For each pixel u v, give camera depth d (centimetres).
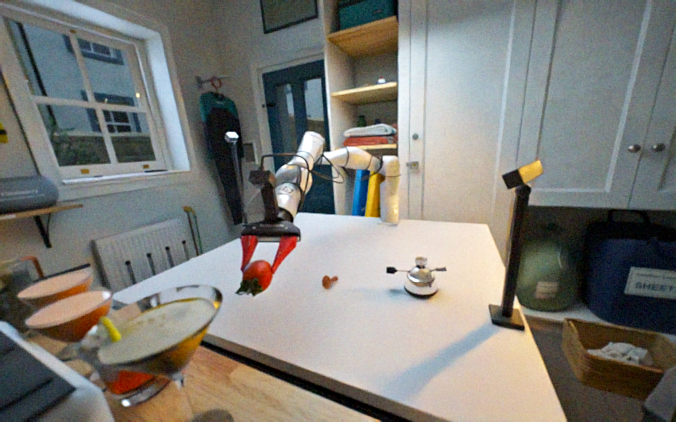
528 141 131.7
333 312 59.1
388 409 38.7
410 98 149.8
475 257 82.8
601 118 118.5
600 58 113.4
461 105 140.7
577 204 130.2
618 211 161.6
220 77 229.4
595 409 110.8
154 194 211.9
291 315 58.9
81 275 42.5
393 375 41.9
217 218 270.2
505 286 51.2
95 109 196.8
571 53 116.9
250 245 49.4
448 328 51.8
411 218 169.5
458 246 92.4
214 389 33.8
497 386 39.0
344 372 43.1
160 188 216.0
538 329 159.0
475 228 110.4
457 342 48.1
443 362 43.9
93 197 176.1
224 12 245.4
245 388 33.8
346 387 41.2
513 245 48.5
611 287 138.7
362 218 136.7
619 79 112.7
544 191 134.6
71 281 40.5
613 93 114.7
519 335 48.9
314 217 144.6
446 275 72.6
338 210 194.6
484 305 58.4
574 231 174.1
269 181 46.6
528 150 132.8
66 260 165.5
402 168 163.0
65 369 24.3
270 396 32.4
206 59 248.4
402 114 154.1
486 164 143.3
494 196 145.5
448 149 149.4
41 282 40.8
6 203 124.6
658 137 111.8
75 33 186.3
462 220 156.9
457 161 149.2
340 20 166.4
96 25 190.5
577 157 125.9
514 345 46.6
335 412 30.0
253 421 29.5
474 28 129.2
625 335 131.9
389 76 198.7
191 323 23.5
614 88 114.1
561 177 130.7
